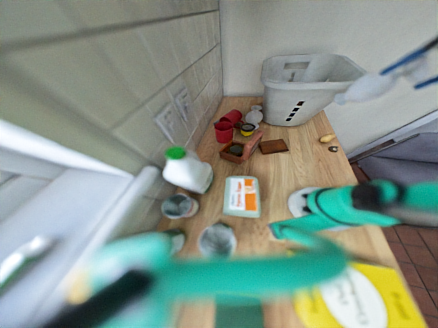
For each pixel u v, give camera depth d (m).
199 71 0.420
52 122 0.130
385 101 0.699
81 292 0.055
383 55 0.529
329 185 0.394
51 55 0.116
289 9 0.459
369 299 0.217
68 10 0.122
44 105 0.123
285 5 0.452
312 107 0.462
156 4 0.213
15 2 0.095
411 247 0.901
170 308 0.071
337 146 0.477
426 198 0.135
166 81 0.274
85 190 0.240
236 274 0.077
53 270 0.165
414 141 0.742
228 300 0.238
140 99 0.219
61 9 0.117
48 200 0.233
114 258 0.087
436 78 0.220
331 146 0.482
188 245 0.324
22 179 0.223
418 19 0.431
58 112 0.133
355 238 0.305
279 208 0.363
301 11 0.458
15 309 0.144
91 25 0.139
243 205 0.314
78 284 0.119
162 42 0.242
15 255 0.155
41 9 0.107
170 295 0.074
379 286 0.226
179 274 0.080
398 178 0.816
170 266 0.084
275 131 0.577
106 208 0.213
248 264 0.082
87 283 0.080
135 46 0.192
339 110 0.798
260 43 0.561
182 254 0.314
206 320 0.244
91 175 0.263
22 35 0.100
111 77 0.168
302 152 0.486
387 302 0.214
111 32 0.159
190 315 0.250
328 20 0.467
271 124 0.609
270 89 0.439
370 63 0.560
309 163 0.452
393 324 0.199
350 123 0.875
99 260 0.087
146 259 0.084
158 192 0.326
